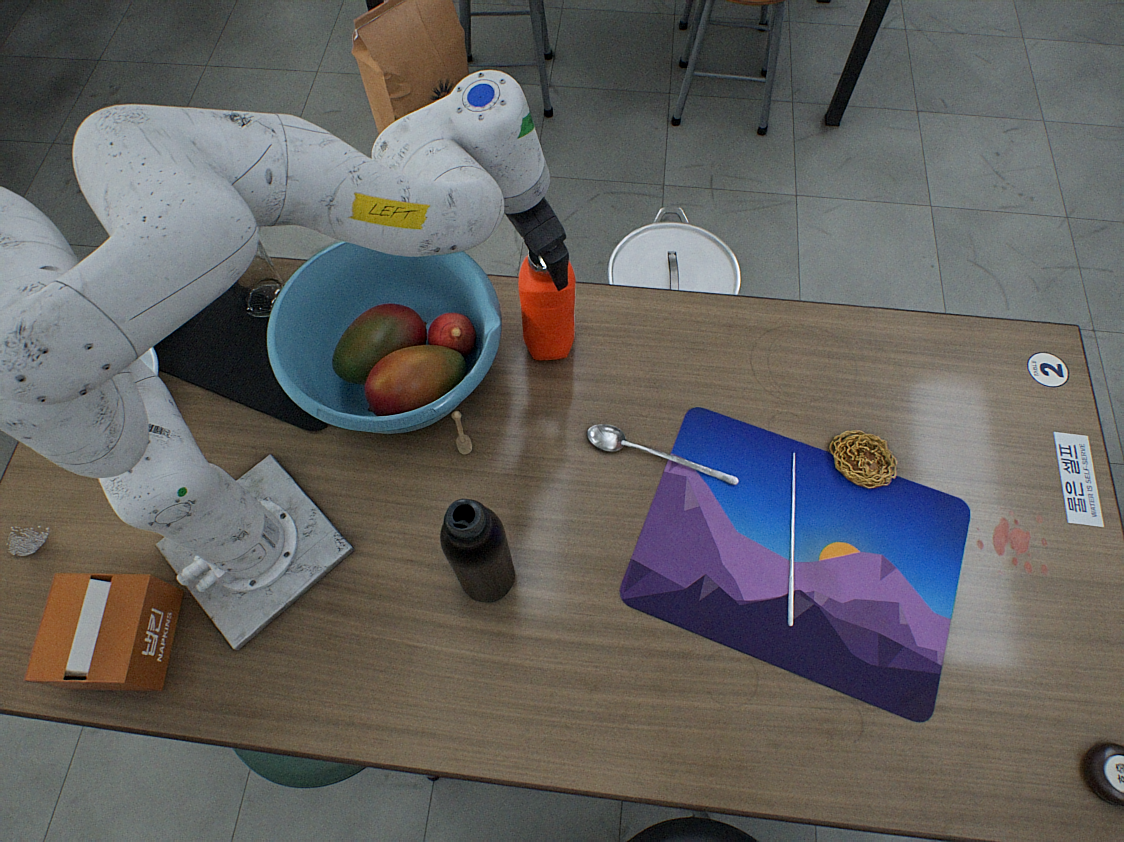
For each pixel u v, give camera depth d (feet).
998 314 6.679
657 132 7.738
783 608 3.140
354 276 3.615
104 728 3.007
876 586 3.170
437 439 3.524
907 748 2.897
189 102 8.112
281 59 8.373
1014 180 7.354
